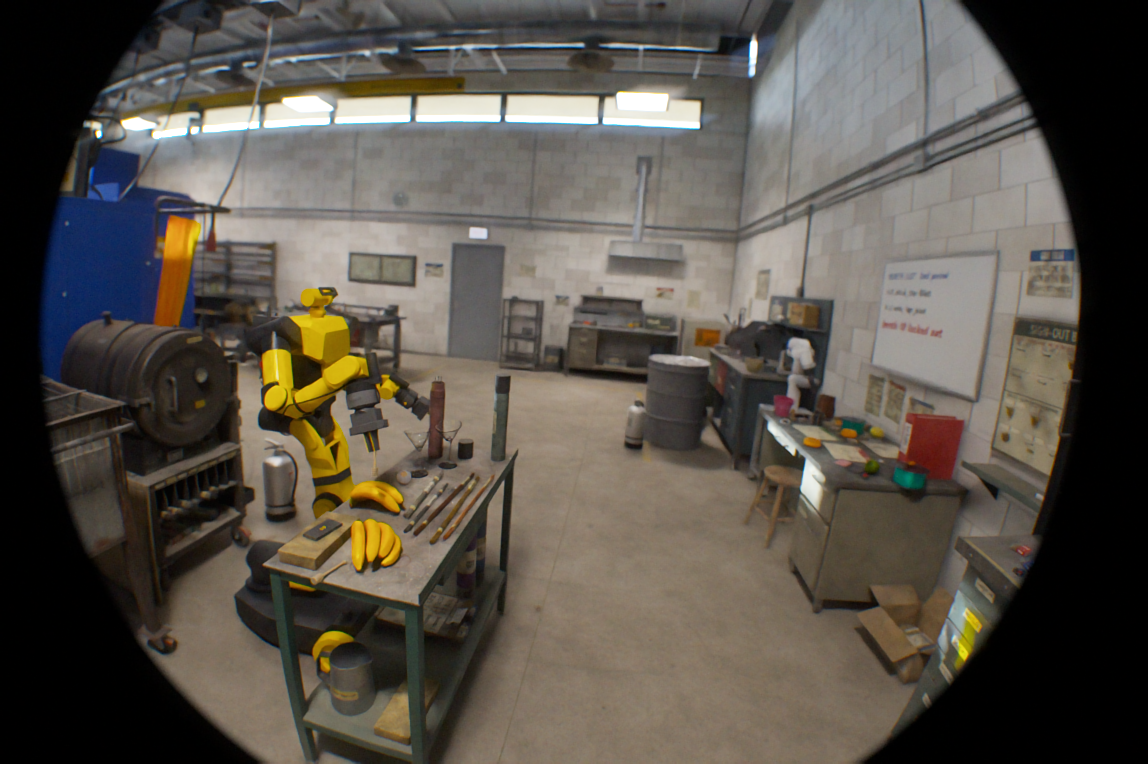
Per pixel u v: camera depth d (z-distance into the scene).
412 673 1.067
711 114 7.378
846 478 2.063
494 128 7.921
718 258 7.632
